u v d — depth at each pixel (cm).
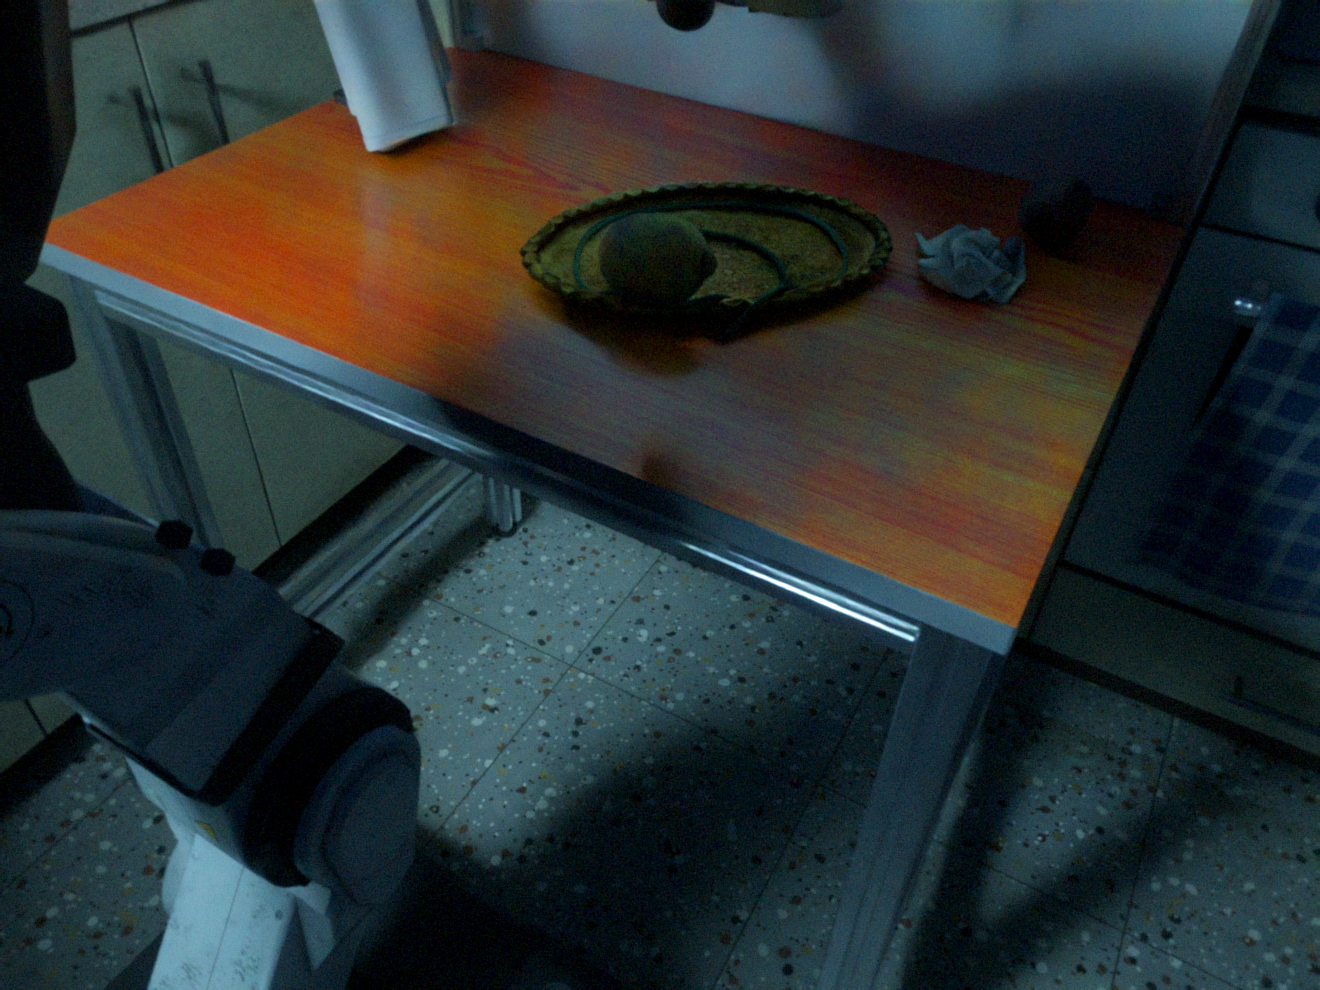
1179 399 120.9
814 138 113.3
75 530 45.2
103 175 114.7
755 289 89.0
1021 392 79.0
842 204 97.7
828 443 73.6
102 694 49.9
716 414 75.8
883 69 107.6
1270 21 88.0
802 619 167.2
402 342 81.5
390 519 150.6
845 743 149.7
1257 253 108.4
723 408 76.4
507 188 102.1
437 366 79.2
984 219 100.1
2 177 34.8
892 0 103.5
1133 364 121.1
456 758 145.9
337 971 85.6
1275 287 109.4
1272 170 103.6
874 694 156.5
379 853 74.3
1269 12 87.7
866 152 111.0
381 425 83.4
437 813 139.4
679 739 149.3
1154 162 100.0
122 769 143.2
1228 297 112.1
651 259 81.5
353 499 184.6
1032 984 125.2
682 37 116.7
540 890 131.8
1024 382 80.0
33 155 35.3
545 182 103.3
